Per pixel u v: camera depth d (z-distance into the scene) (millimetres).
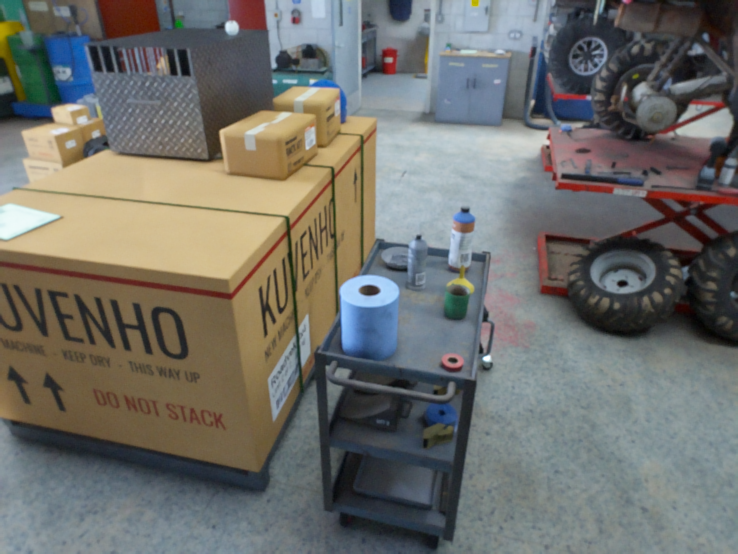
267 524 1945
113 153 2616
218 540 1890
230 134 2233
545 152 5819
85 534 1909
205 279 1562
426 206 4623
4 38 7204
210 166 2442
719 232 3598
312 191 2205
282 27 7656
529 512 1991
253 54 2783
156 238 1775
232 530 1924
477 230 4191
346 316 1453
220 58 2459
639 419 2410
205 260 1639
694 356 2810
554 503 2025
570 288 3099
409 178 5258
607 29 4474
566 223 4313
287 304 2065
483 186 5064
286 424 2249
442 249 2048
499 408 2469
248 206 2022
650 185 2741
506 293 3362
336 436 1707
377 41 10791
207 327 1664
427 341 1588
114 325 1766
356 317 1428
